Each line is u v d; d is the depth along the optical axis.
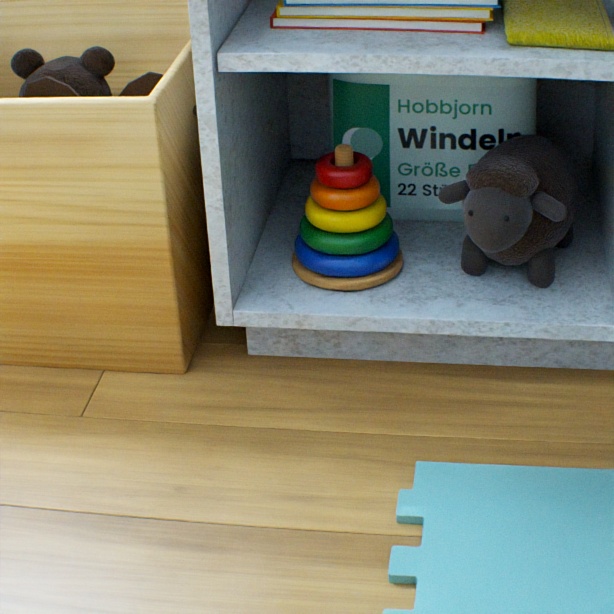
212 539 0.998
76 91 1.331
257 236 1.279
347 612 0.918
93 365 1.223
